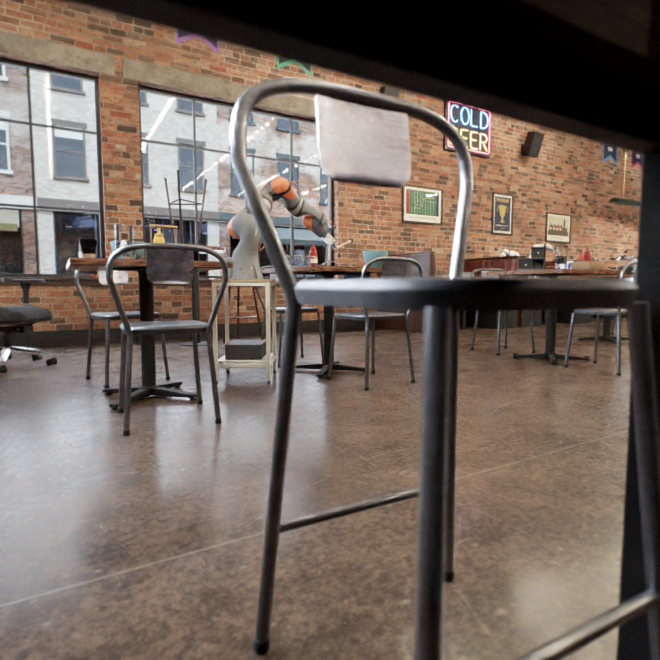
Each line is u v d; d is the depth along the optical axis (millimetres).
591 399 2624
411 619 889
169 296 5781
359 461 1694
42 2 4930
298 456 1745
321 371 3291
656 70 510
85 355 4335
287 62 6300
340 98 824
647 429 601
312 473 1585
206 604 931
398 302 477
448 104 7731
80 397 2682
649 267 663
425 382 441
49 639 839
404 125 887
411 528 1224
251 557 1093
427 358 441
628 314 604
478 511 1316
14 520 1267
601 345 5042
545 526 1233
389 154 871
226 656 800
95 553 1110
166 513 1306
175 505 1354
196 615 900
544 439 1937
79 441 1917
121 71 5345
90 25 5161
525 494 1424
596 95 535
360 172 841
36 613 906
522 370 3537
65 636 846
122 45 5331
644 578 687
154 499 1392
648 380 597
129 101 5407
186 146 5893
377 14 382
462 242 914
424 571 435
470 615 899
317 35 357
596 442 1899
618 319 3326
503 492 1438
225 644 827
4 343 3672
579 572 1035
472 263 7821
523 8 396
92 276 5355
